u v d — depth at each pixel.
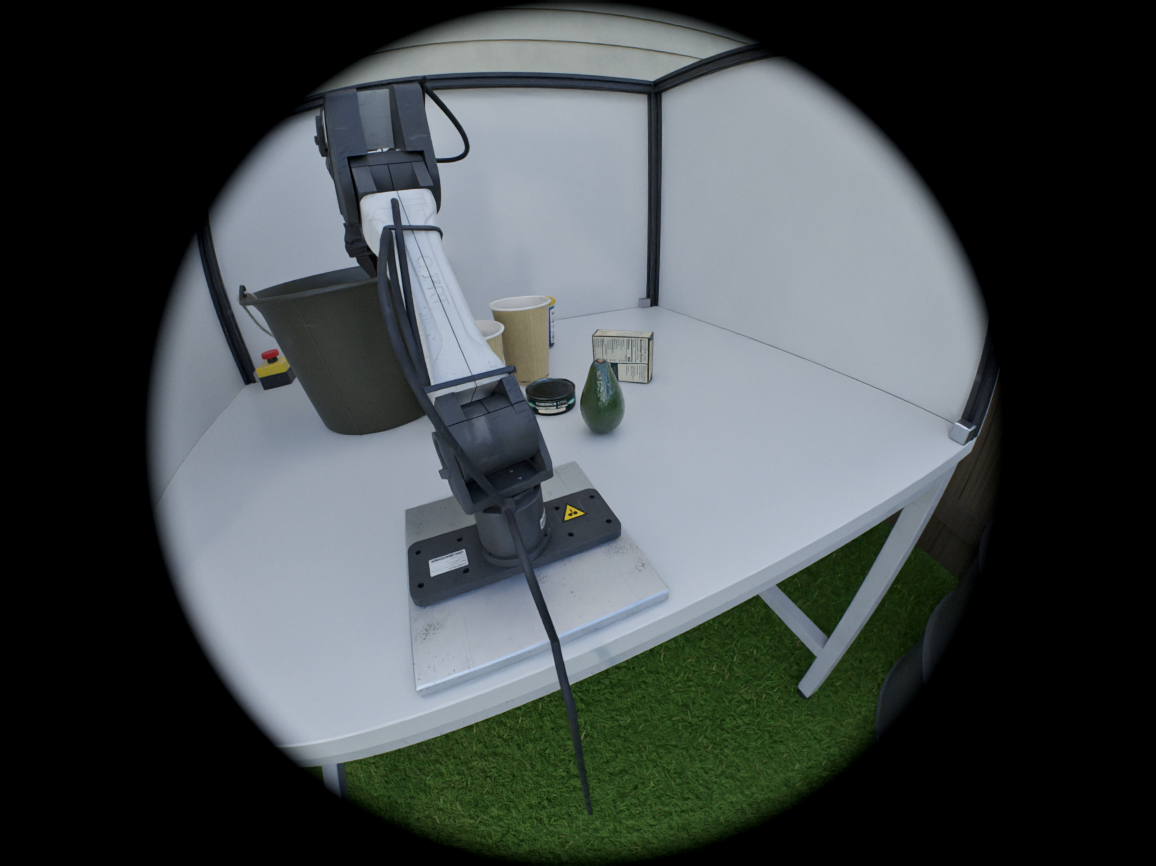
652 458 0.490
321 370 0.514
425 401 0.231
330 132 0.271
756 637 1.079
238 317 0.808
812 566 1.262
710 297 0.981
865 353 0.633
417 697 0.252
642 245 1.129
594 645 0.283
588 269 1.101
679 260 1.057
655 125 0.944
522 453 0.308
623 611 0.295
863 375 0.647
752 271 0.828
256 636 0.289
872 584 0.663
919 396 0.558
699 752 0.832
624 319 1.095
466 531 0.365
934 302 0.496
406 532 0.382
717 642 1.080
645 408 0.611
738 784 0.750
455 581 0.314
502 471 0.331
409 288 0.281
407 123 0.302
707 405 0.607
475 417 0.286
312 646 0.285
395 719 0.238
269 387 0.815
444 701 0.250
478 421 0.285
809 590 1.197
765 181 0.722
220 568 0.356
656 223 1.088
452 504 0.416
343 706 0.244
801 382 0.662
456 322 0.299
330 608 0.318
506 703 0.294
